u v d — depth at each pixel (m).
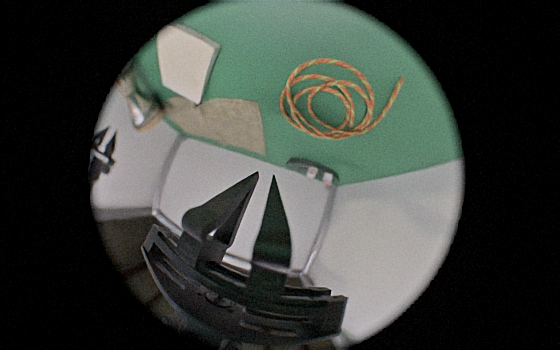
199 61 0.090
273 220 0.058
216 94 0.200
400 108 0.080
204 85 0.160
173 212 0.519
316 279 0.410
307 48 0.074
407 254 0.103
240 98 0.208
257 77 0.144
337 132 0.224
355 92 0.111
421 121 0.063
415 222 0.124
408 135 0.107
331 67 0.091
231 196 0.070
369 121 0.136
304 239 0.599
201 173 0.605
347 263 0.307
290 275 0.504
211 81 0.157
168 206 0.520
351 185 0.514
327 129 0.229
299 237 0.599
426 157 0.101
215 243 0.054
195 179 0.592
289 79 0.127
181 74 0.109
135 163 0.282
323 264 0.441
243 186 0.080
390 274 0.115
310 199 0.655
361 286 0.175
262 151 0.502
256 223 0.590
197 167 0.609
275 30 0.054
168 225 0.466
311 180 0.681
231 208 0.068
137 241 0.531
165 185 0.545
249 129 0.339
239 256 0.530
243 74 0.140
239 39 0.068
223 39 0.064
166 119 0.380
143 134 0.290
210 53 0.079
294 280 1.015
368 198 0.364
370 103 0.109
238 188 0.078
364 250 0.268
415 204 0.142
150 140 0.357
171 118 0.355
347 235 0.399
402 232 0.155
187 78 0.124
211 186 0.599
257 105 0.219
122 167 0.191
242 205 0.087
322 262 0.458
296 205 0.638
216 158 0.637
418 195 0.139
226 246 0.069
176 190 0.555
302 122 0.239
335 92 0.125
